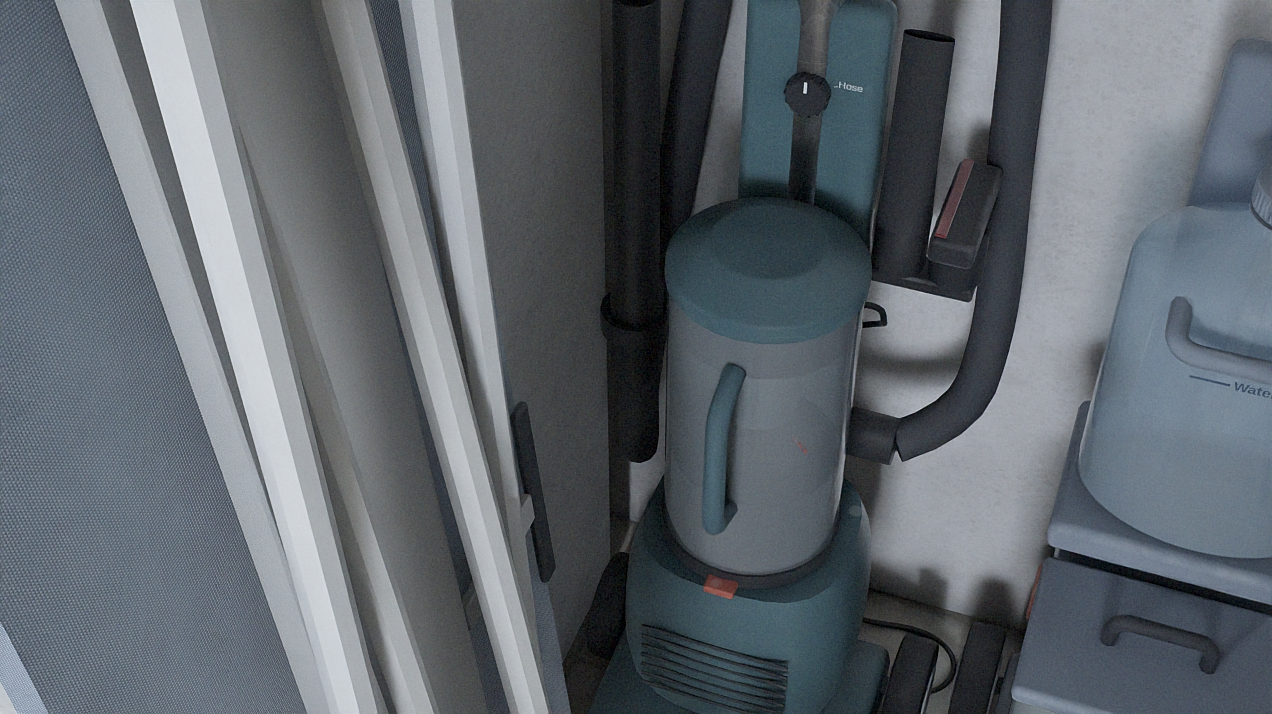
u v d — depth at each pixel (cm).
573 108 120.8
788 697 131.4
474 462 77.6
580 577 154.4
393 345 76.1
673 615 129.0
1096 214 126.8
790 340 108.4
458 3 97.1
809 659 128.7
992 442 146.0
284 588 71.5
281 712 75.9
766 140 116.2
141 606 63.9
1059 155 124.6
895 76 125.2
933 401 145.3
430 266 70.5
